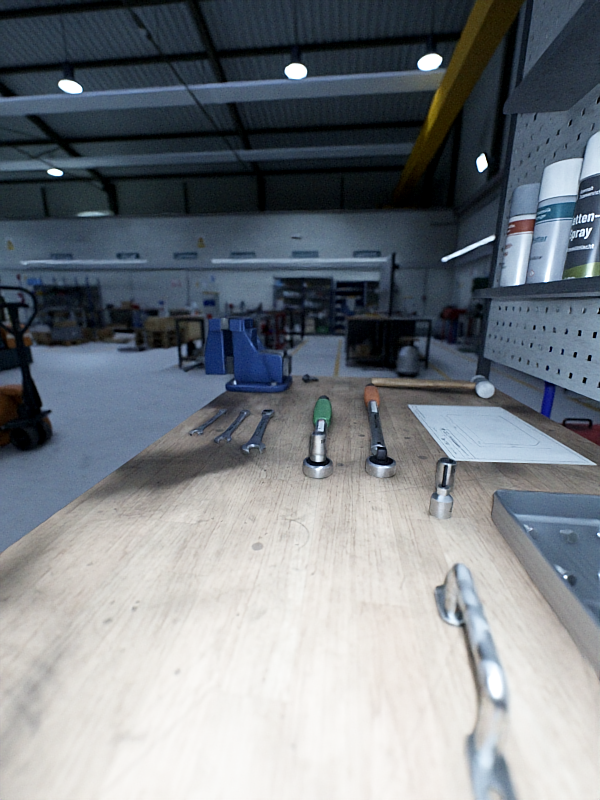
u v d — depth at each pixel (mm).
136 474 475
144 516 382
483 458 530
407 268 11679
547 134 730
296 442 589
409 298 7628
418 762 178
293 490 437
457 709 202
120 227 12442
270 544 339
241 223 11930
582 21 452
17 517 1812
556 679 218
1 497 1996
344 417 721
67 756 180
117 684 214
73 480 2192
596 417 3500
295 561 317
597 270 473
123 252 12657
